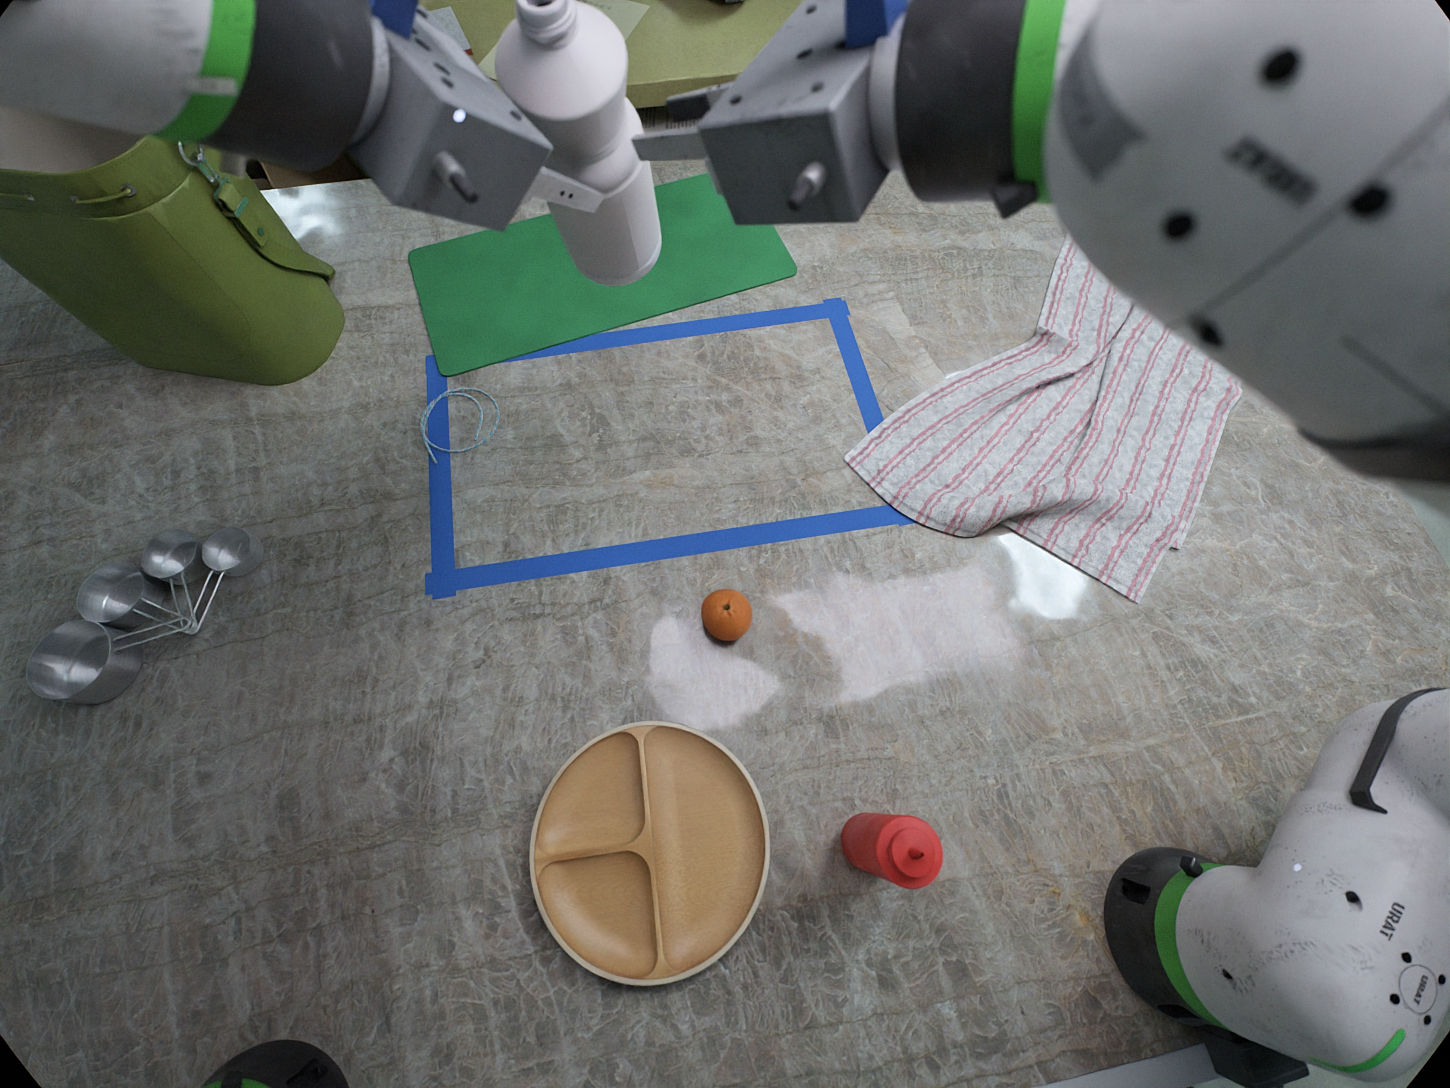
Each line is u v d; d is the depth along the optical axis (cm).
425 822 68.5
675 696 74.1
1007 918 66.2
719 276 97.6
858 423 88.6
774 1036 62.0
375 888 66.0
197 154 64.9
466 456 85.4
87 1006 61.4
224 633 75.7
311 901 65.4
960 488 84.7
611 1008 62.5
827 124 29.2
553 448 86.1
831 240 101.5
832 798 70.3
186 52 22.7
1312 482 86.7
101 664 73.9
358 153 32.2
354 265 97.5
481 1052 61.0
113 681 70.9
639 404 89.0
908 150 29.6
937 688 75.1
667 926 63.9
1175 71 13.3
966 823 69.6
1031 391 90.7
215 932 64.2
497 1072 60.4
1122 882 66.6
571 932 63.5
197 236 68.6
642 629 77.0
